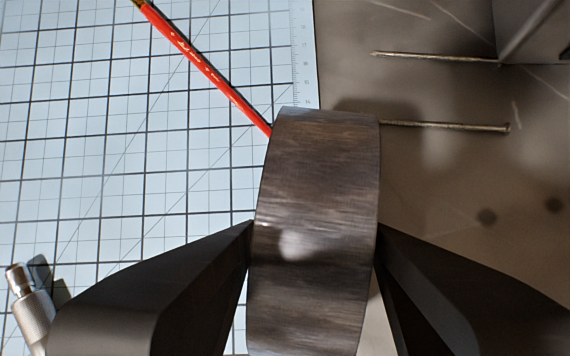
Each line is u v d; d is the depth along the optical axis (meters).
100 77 0.251
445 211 0.221
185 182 0.232
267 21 0.253
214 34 0.253
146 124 0.242
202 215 0.227
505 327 0.068
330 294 0.119
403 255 0.104
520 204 0.220
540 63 0.217
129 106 0.245
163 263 0.097
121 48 0.255
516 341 0.066
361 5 0.254
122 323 0.071
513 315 0.070
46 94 0.251
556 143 0.226
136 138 0.240
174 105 0.244
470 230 0.218
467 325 0.070
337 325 0.122
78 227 0.230
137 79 0.249
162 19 0.250
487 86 0.237
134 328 0.071
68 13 0.264
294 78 0.243
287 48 0.248
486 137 0.230
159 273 0.091
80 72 0.253
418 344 0.105
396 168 0.229
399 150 0.231
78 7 0.265
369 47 0.247
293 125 0.138
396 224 0.221
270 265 0.120
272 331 0.128
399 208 0.223
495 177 0.224
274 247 0.119
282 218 0.120
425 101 0.237
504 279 0.086
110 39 0.257
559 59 0.208
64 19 0.263
